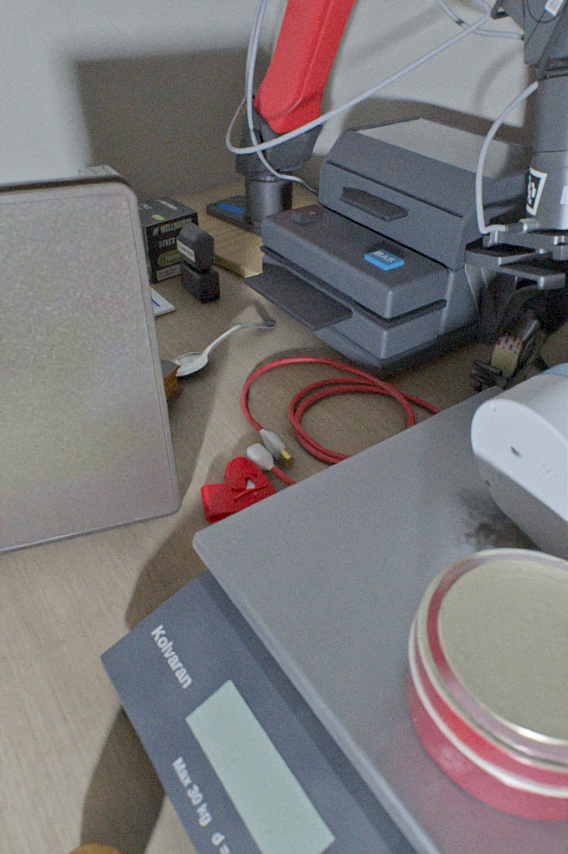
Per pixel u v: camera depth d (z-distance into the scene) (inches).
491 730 8.84
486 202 20.36
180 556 16.64
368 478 15.52
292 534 14.09
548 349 24.81
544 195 18.00
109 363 14.05
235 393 22.37
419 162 22.22
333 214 24.95
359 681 11.38
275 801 10.73
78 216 11.88
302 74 25.59
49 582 15.96
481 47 27.09
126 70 33.71
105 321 13.39
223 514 17.66
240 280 29.37
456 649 9.72
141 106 35.16
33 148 33.10
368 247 22.45
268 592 12.88
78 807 11.93
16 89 31.22
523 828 9.55
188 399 22.08
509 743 8.71
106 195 11.82
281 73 26.28
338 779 10.67
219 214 33.54
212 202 37.43
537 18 16.10
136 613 15.27
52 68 31.64
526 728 8.78
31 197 11.42
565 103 16.79
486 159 26.20
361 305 21.72
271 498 14.97
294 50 25.12
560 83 16.71
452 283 21.71
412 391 22.54
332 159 24.76
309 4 23.47
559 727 8.77
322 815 10.42
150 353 14.23
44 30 30.58
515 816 9.68
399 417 21.35
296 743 11.22
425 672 9.68
